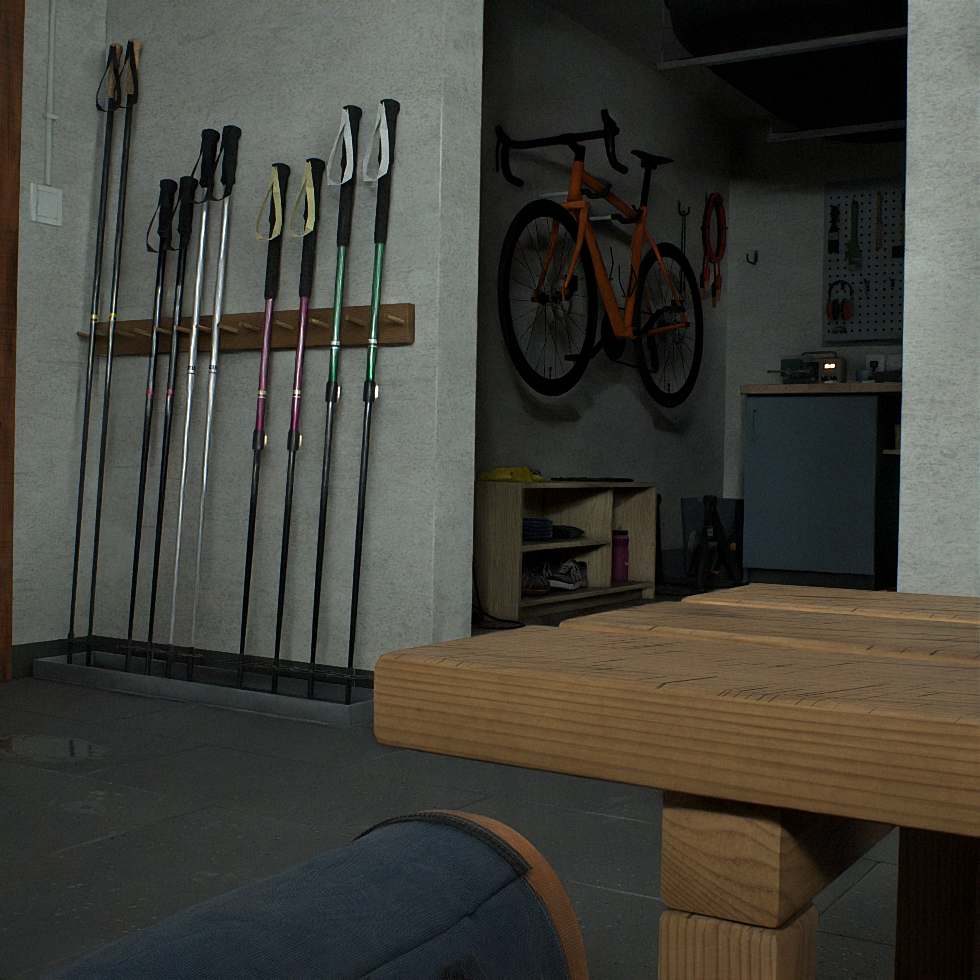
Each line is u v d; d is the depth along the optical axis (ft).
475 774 7.121
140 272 10.156
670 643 1.560
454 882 2.739
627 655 1.453
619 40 17.723
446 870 2.770
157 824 6.001
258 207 9.510
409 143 8.798
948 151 6.937
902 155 20.130
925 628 1.754
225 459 9.684
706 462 21.083
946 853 2.081
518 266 15.925
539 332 16.400
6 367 9.619
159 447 10.047
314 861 2.803
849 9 12.277
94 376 10.383
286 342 9.251
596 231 17.643
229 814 6.203
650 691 1.265
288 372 9.361
